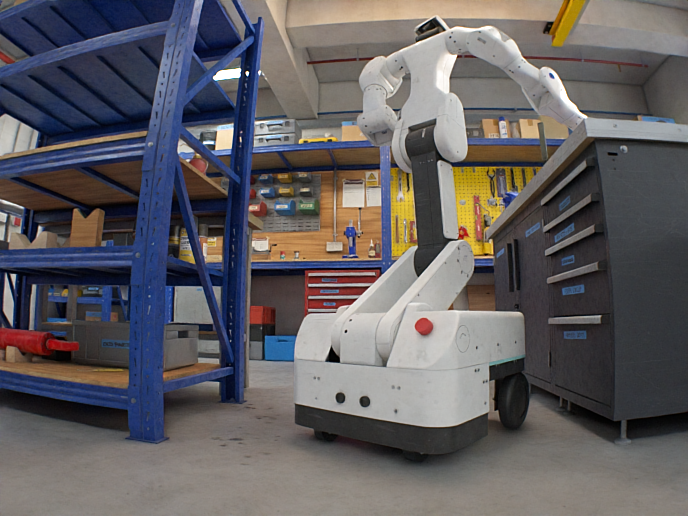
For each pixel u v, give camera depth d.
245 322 2.072
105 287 3.973
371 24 3.122
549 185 1.457
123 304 4.242
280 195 4.359
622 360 0.959
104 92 1.688
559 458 0.906
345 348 1.109
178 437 1.118
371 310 1.232
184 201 1.341
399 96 4.492
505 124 3.721
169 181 1.187
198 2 1.290
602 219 1.045
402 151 1.465
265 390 2.043
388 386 0.988
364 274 3.583
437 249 1.368
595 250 1.095
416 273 1.415
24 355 1.319
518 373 1.247
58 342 1.277
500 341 1.121
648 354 0.951
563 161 1.233
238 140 1.925
